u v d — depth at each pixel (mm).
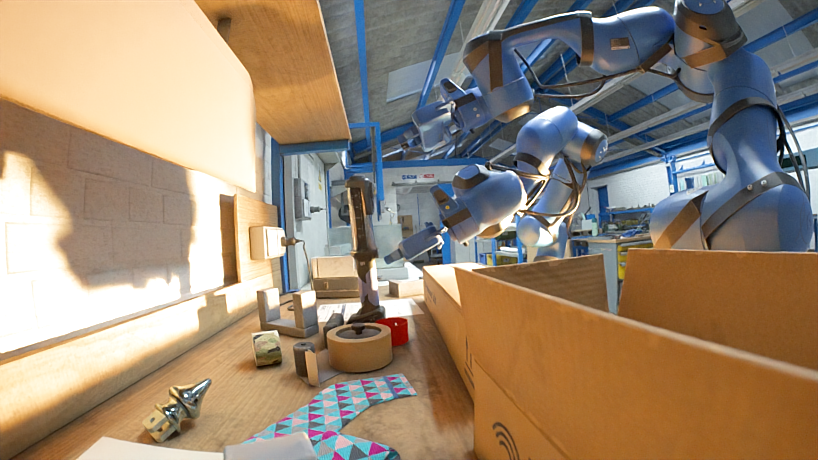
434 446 264
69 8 82
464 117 638
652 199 7669
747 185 209
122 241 442
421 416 322
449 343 509
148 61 158
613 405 78
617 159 8635
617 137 6047
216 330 659
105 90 123
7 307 196
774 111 215
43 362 205
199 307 599
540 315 123
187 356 502
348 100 4297
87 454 154
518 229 961
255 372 453
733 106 252
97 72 114
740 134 238
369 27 2754
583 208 11354
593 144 720
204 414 312
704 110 4453
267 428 292
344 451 245
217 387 390
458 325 427
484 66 534
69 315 303
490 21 2370
